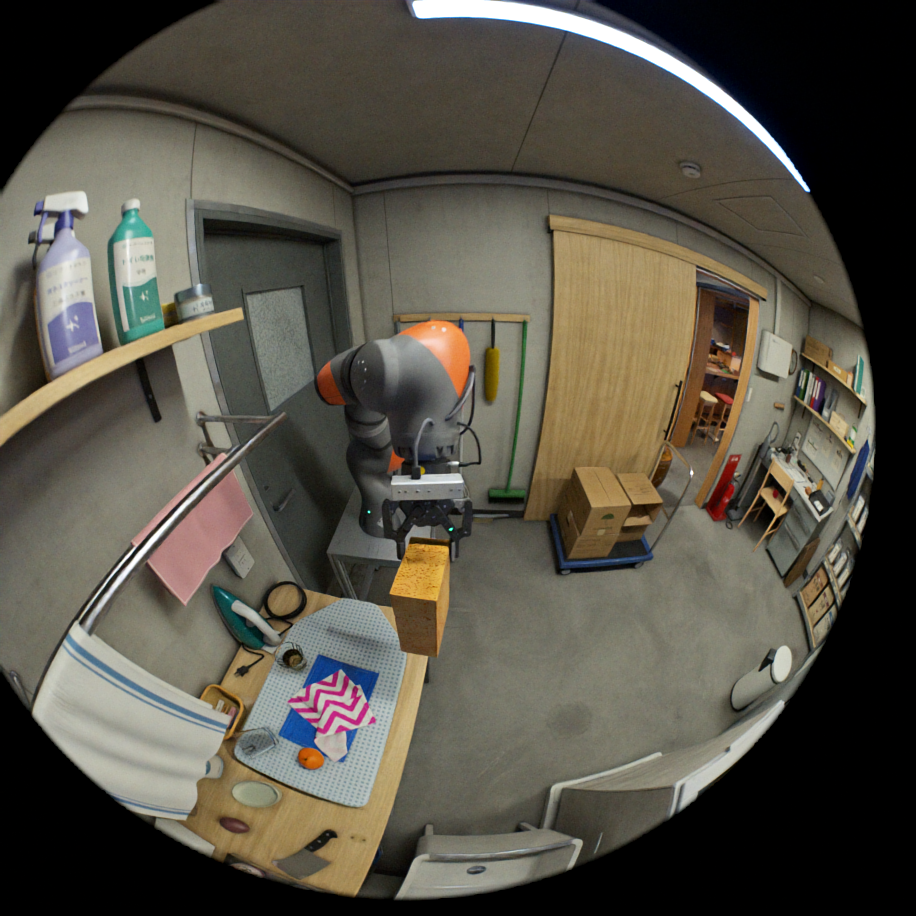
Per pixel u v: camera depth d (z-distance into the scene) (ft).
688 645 2.748
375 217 4.503
